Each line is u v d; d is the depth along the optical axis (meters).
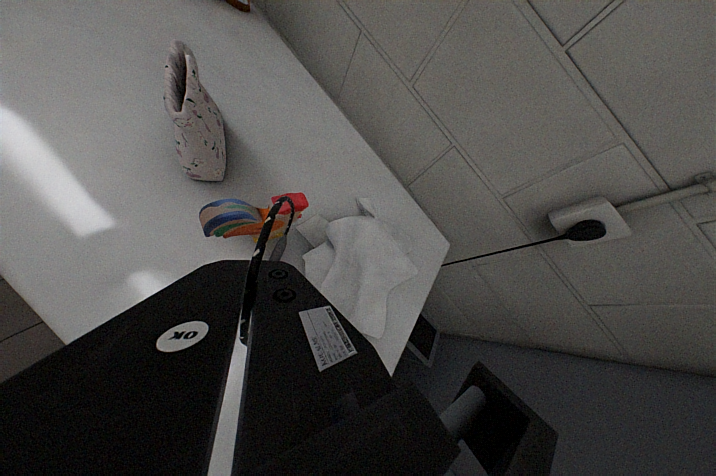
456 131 0.418
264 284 0.063
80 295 0.143
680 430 0.349
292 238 0.256
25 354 0.519
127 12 0.266
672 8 0.215
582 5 0.247
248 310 0.074
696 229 0.290
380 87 0.470
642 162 0.287
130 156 0.197
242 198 0.242
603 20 0.244
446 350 0.848
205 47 0.317
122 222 0.173
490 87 0.345
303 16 0.493
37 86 0.181
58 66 0.196
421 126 0.460
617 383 0.443
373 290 0.288
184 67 0.189
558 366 0.541
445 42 0.350
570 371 0.515
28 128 0.166
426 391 0.751
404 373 0.902
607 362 0.482
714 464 0.308
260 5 0.556
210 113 0.205
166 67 0.162
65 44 0.208
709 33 0.210
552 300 0.494
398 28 0.382
